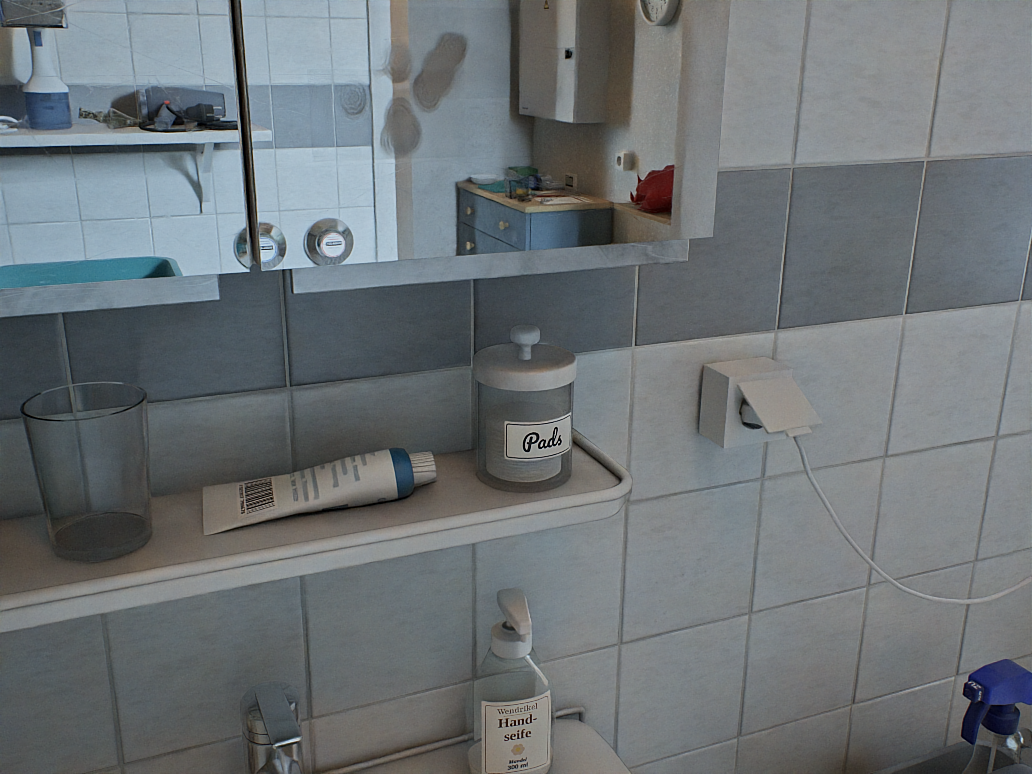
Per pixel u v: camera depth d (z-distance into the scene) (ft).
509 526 2.334
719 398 2.894
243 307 2.414
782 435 2.976
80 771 2.612
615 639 3.175
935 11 2.924
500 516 2.321
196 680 2.660
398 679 2.905
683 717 3.391
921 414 3.393
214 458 2.498
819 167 2.935
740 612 3.347
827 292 3.083
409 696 2.943
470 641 2.962
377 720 2.921
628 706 3.281
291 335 2.478
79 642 2.507
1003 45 3.056
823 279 3.062
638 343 2.875
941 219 3.170
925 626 3.727
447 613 2.902
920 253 3.179
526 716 2.753
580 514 2.401
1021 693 3.306
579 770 2.897
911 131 3.021
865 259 3.101
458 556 2.858
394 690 2.911
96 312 2.290
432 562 2.831
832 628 3.541
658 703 3.328
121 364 2.345
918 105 3.002
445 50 1.895
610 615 3.138
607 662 3.191
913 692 3.813
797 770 3.694
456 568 2.867
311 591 2.711
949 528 3.617
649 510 3.073
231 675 2.695
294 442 2.568
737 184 2.843
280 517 2.328
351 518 2.325
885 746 3.845
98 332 2.305
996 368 3.464
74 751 2.589
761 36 2.731
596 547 3.037
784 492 3.263
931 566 3.641
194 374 2.416
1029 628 3.966
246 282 2.399
